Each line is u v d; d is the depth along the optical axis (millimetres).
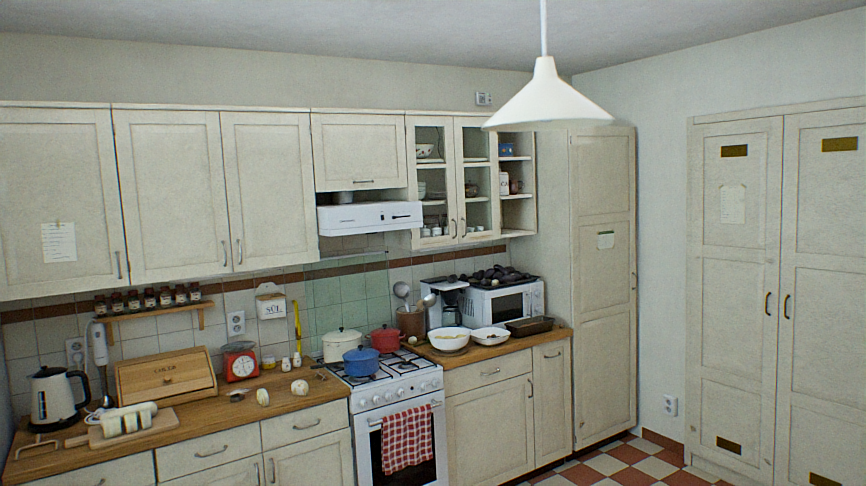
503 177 3236
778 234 2693
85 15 2030
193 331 2634
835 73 2503
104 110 2099
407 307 3167
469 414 2855
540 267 3420
